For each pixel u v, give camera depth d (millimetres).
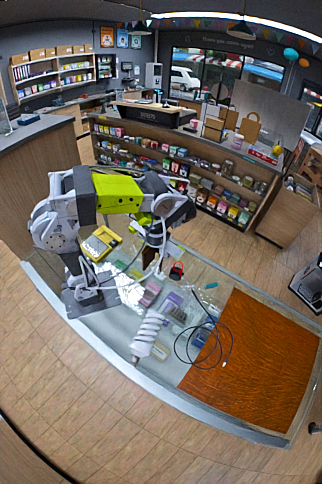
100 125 2191
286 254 1822
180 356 742
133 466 585
